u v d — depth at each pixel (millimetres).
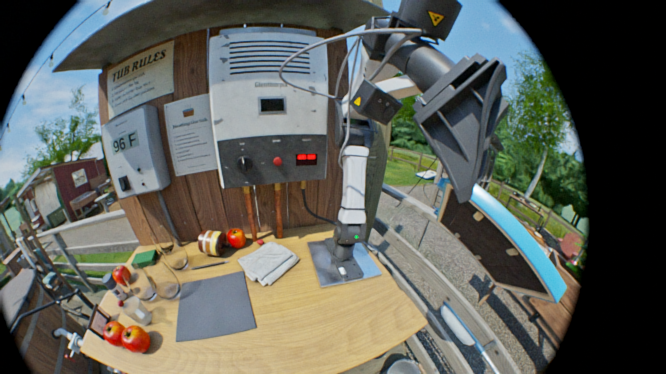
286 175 419
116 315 244
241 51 237
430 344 663
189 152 435
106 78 186
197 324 291
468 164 71
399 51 88
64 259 1128
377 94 142
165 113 349
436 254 1494
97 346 135
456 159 80
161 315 294
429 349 633
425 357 477
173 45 232
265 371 216
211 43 208
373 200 847
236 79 274
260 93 304
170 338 246
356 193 362
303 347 262
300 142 382
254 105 317
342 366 216
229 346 258
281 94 314
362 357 225
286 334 290
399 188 3751
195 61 292
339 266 441
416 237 1848
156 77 274
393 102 152
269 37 228
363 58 163
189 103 358
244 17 250
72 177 2287
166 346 226
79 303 679
